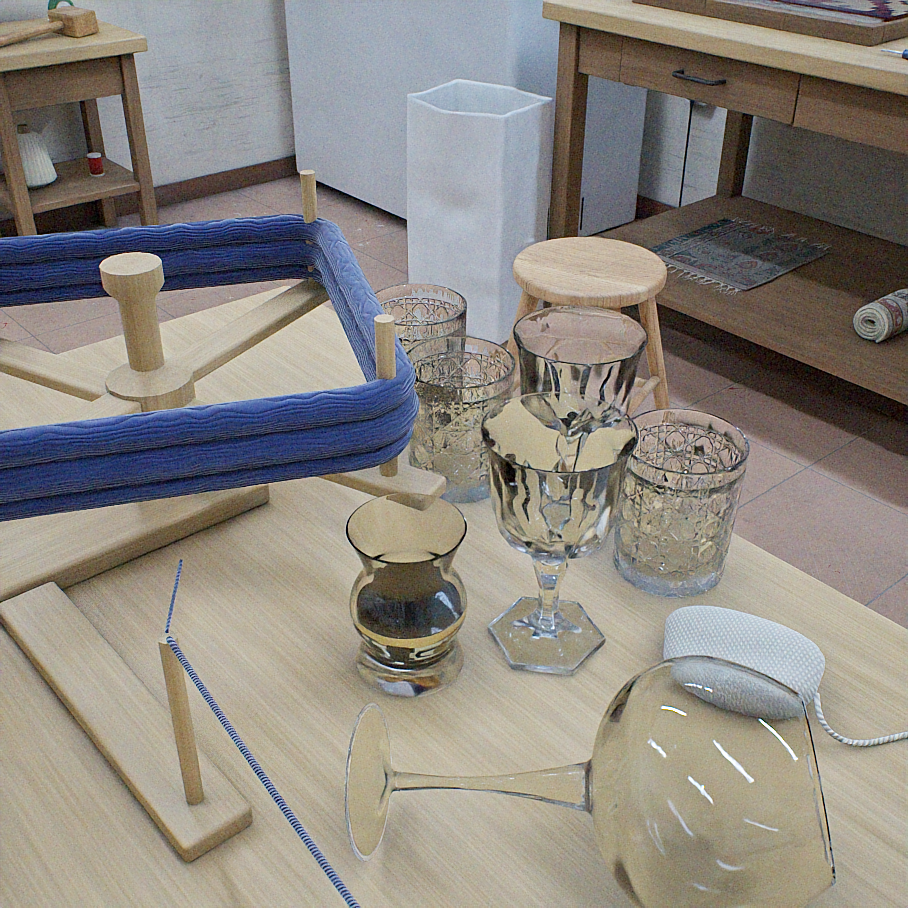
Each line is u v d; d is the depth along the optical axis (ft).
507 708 2.159
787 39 7.107
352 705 2.163
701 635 2.187
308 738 2.090
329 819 1.931
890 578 6.627
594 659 2.279
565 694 2.193
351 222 11.701
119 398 2.499
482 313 9.177
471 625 2.366
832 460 7.747
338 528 2.663
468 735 2.099
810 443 7.939
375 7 10.605
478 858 1.864
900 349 7.758
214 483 2.142
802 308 8.336
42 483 2.030
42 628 2.282
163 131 11.741
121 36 9.826
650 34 7.627
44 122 10.893
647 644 2.319
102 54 9.670
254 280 3.021
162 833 1.905
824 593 2.467
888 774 2.027
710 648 2.163
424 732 2.104
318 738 2.090
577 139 8.736
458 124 8.425
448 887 1.816
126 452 2.068
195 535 2.636
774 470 7.632
